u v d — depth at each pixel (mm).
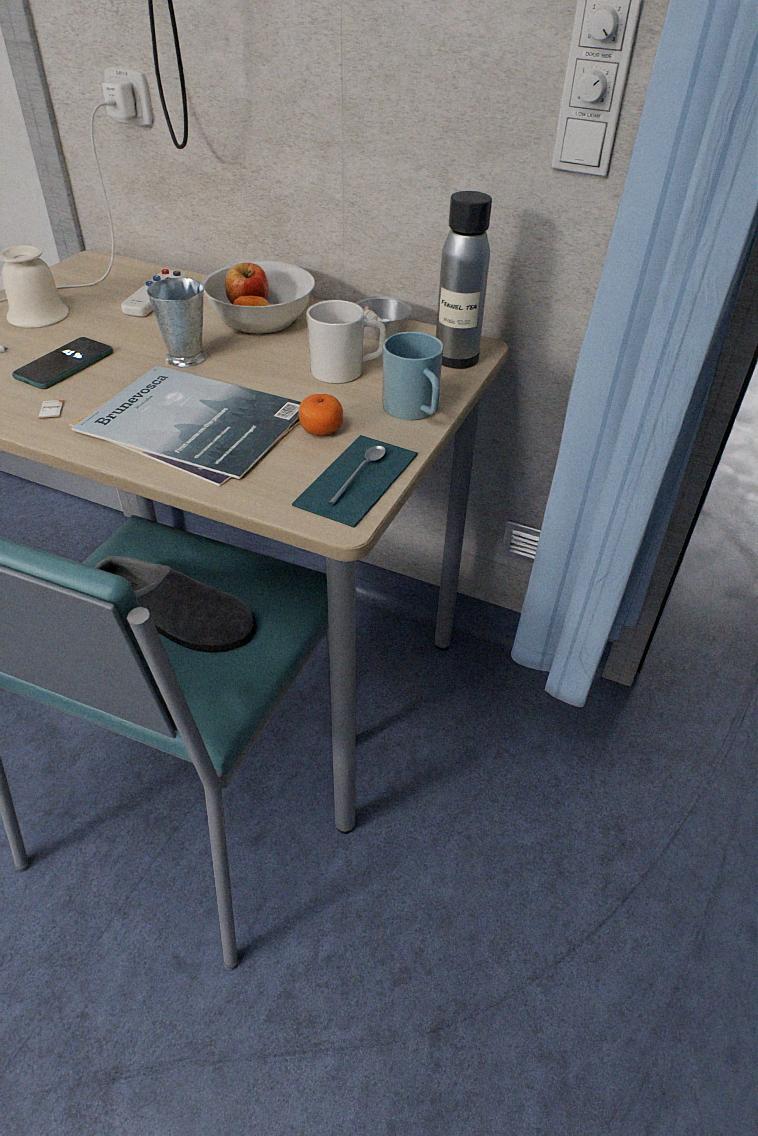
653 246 860
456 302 1186
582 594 1157
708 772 1578
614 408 988
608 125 1099
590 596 1150
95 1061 1180
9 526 2089
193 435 1085
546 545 1157
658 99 788
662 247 858
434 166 1240
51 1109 1134
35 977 1265
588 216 1191
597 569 1117
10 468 2228
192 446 1065
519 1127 1131
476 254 1140
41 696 1123
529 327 1338
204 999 1247
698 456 1337
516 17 1074
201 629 1148
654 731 1649
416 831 1468
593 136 1112
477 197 1116
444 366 1265
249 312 1275
